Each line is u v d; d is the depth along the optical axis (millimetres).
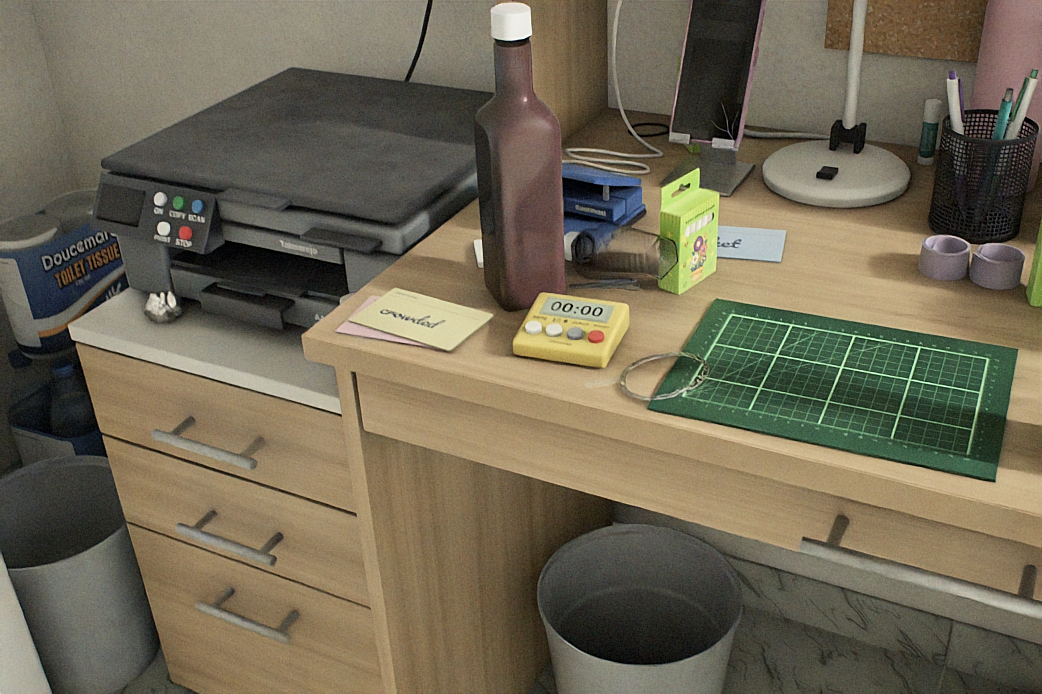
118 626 1565
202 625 1475
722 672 1347
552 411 878
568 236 1047
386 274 1055
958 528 800
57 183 1920
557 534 1542
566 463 944
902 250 1049
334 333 967
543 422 934
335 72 1496
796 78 1293
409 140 1272
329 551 1272
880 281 1001
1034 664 1516
